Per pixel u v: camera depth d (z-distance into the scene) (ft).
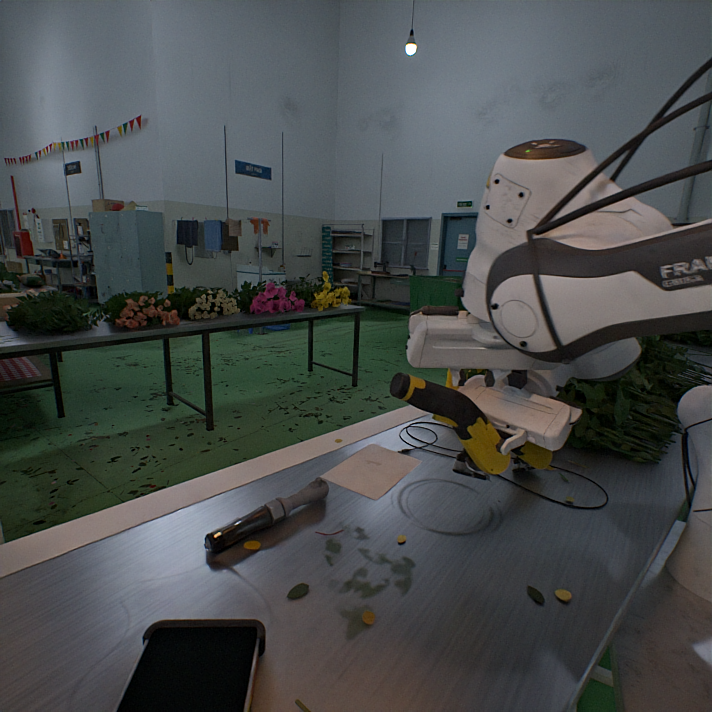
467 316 1.744
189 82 22.710
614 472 3.248
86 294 26.688
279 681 1.592
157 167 22.584
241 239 27.166
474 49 25.266
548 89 23.279
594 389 3.754
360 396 12.782
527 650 1.757
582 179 1.062
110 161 25.596
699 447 2.651
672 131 20.409
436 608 1.945
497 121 25.171
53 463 8.321
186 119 22.940
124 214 22.708
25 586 1.976
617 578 2.172
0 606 1.864
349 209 32.862
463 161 26.815
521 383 2.290
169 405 11.477
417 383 2.036
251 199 27.226
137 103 22.704
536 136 24.038
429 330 1.665
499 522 2.587
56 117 29.172
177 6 21.532
